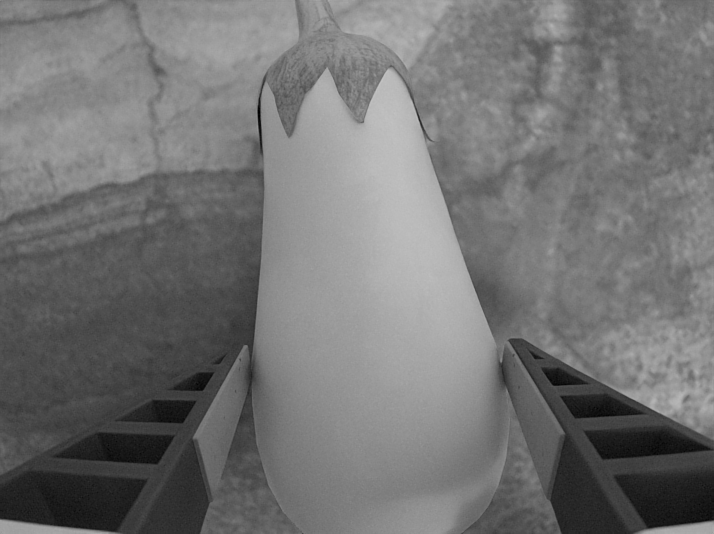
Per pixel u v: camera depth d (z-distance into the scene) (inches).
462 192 6.87
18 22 6.80
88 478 3.03
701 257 6.85
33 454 7.42
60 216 7.05
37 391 7.31
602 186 6.80
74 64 6.85
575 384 4.11
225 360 4.63
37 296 7.17
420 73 6.74
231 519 7.41
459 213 6.89
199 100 6.85
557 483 3.49
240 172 6.93
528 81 6.70
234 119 6.86
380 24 6.69
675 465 2.89
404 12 6.67
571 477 3.23
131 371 7.23
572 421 3.45
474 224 6.90
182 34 6.77
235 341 7.14
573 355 7.03
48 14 6.78
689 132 6.69
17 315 7.21
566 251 6.90
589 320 6.98
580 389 3.88
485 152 6.81
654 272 6.89
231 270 7.05
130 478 3.01
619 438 3.38
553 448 3.50
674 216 6.81
